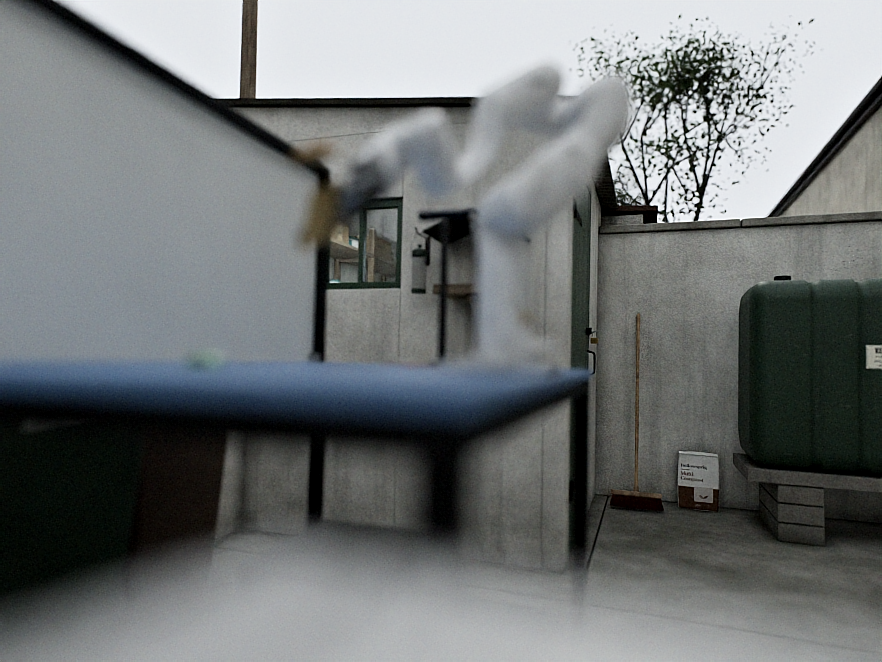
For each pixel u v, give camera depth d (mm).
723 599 2409
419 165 1027
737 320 3975
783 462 3229
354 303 3025
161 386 557
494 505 2745
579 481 1683
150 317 1325
